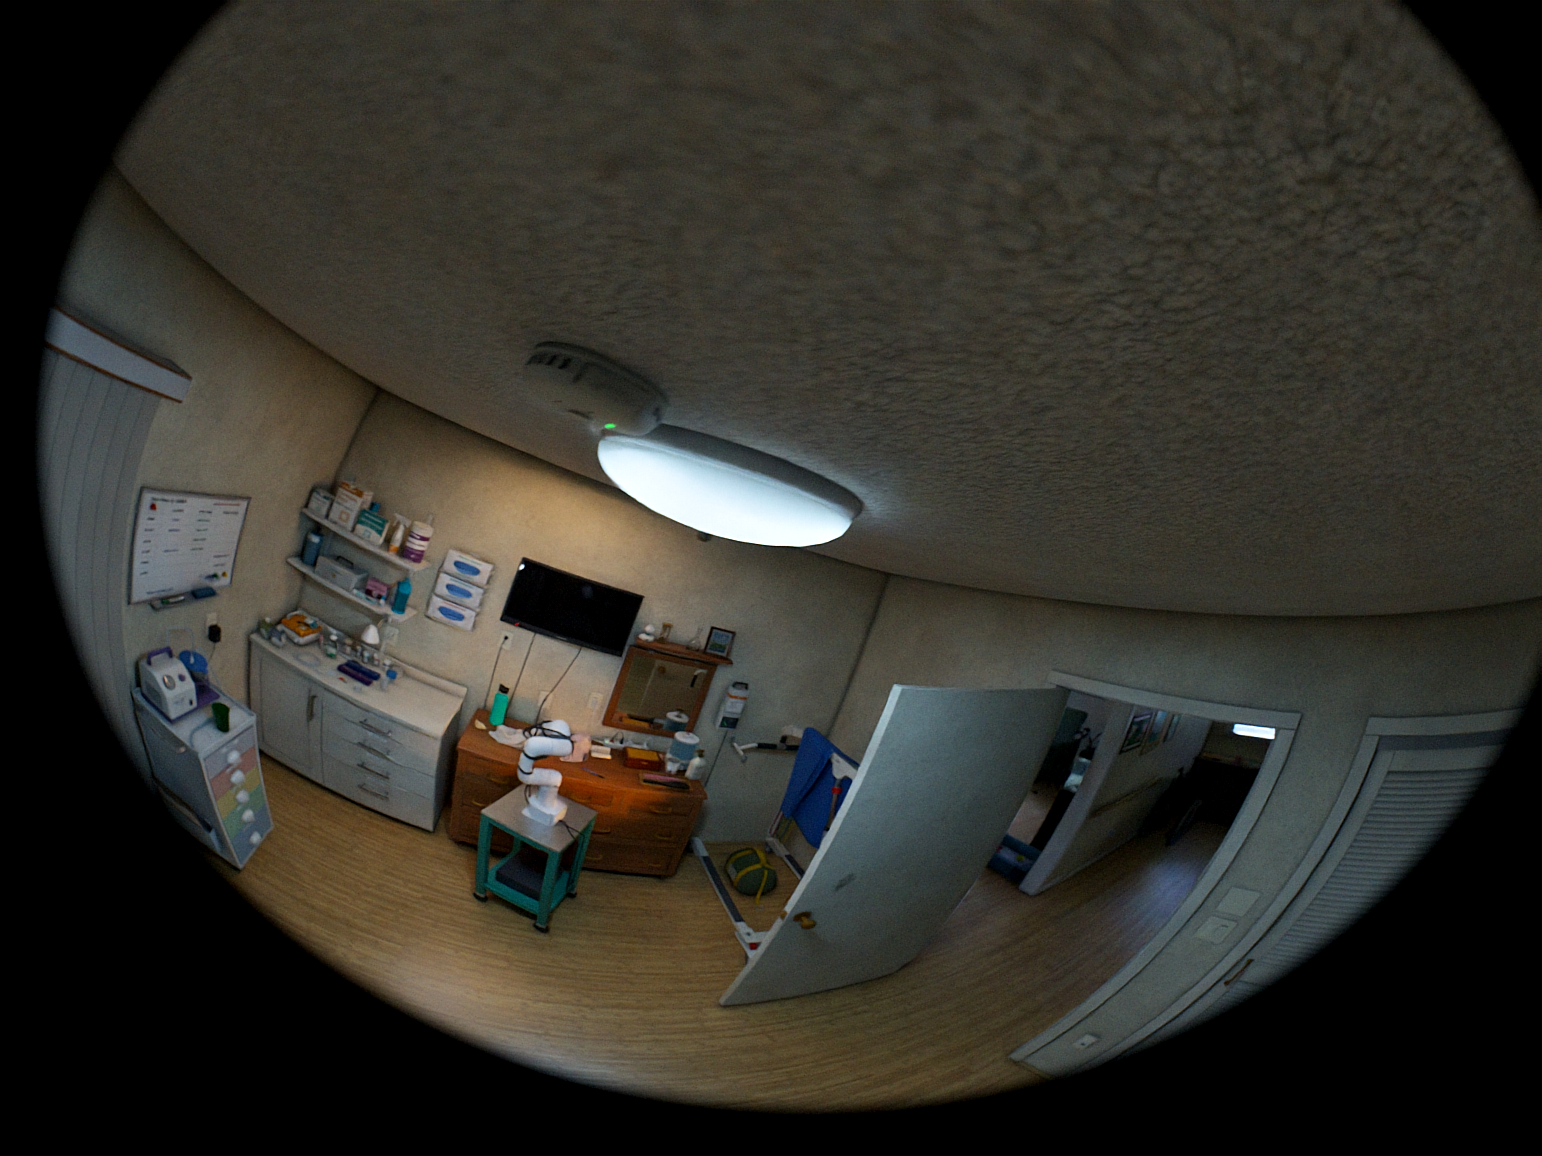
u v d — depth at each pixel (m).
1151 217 0.084
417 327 0.371
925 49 0.063
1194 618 1.073
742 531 0.521
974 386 0.206
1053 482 0.301
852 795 0.903
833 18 0.059
